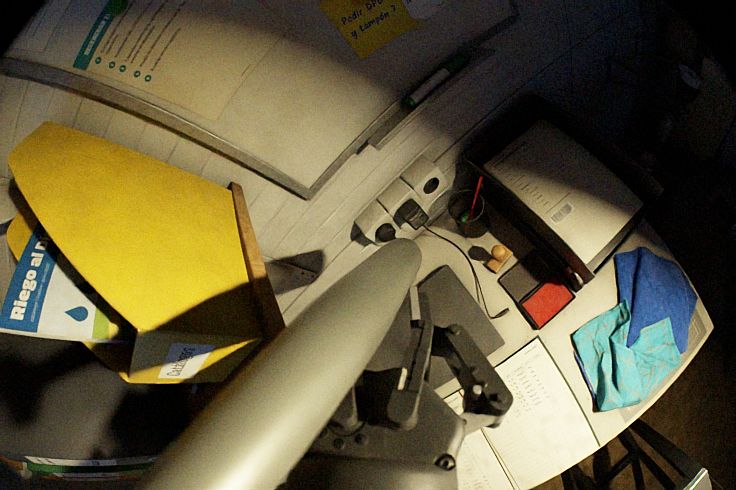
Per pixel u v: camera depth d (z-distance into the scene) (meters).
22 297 0.082
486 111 0.392
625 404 0.276
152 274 0.145
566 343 0.407
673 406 0.482
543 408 0.401
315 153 0.334
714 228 0.358
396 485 0.064
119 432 0.201
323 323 0.072
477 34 0.233
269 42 0.178
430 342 0.134
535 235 0.425
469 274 0.557
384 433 0.101
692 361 0.450
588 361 0.366
